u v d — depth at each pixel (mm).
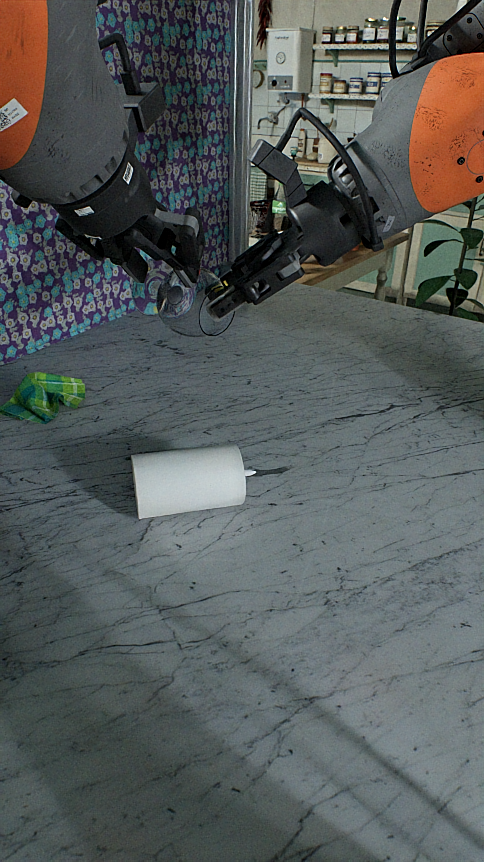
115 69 1039
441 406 930
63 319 1124
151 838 383
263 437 837
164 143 1205
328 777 422
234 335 1175
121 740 444
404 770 427
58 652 513
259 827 391
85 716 461
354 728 457
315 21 3902
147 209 448
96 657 510
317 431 855
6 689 479
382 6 3624
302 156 4306
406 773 425
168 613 555
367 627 545
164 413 892
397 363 1072
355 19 3751
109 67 1027
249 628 542
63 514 680
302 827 392
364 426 870
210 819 395
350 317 1281
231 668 504
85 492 717
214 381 991
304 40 3839
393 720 463
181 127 1233
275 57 3925
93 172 373
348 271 2272
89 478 743
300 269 543
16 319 1031
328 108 4106
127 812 398
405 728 457
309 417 890
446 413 910
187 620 549
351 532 662
